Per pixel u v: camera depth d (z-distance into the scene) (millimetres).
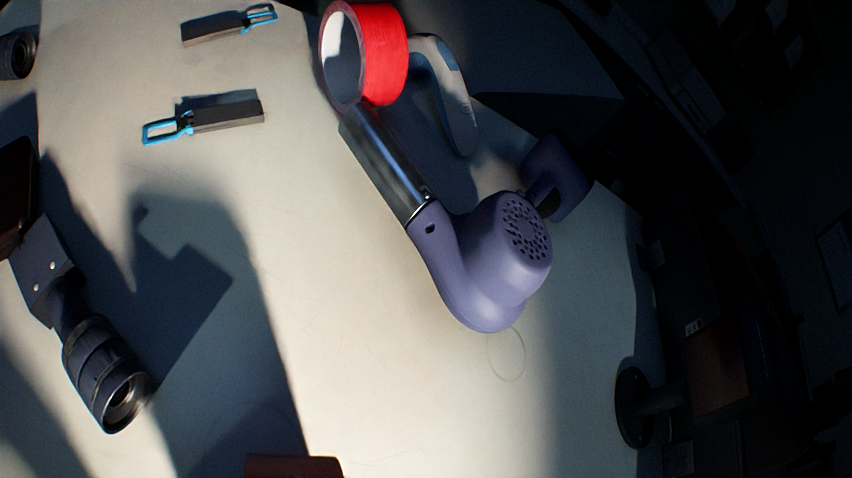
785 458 192
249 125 286
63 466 119
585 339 355
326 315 249
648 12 1460
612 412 328
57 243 146
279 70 328
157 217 218
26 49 174
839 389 156
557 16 995
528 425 280
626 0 1457
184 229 225
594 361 347
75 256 174
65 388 139
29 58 182
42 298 130
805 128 1213
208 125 260
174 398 178
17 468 94
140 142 231
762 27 1153
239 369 206
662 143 1550
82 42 232
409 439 235
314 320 244
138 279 195
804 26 863
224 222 242
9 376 114
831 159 1003
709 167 1562
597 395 329
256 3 359
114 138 220
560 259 390
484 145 415
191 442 172
